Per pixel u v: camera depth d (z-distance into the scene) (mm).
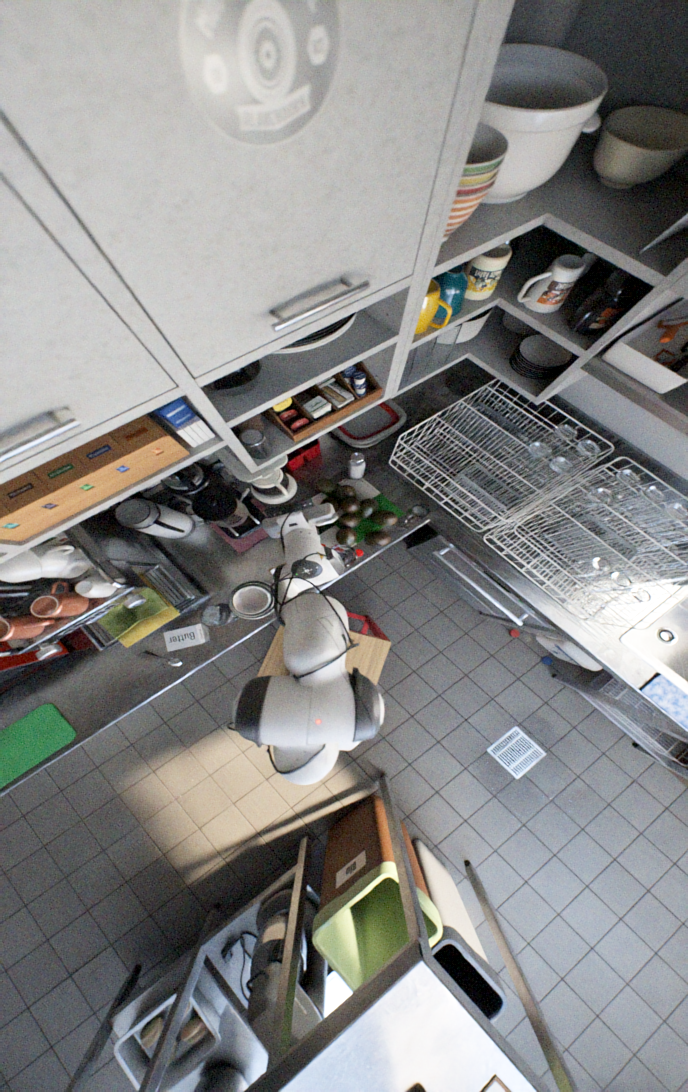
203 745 1702
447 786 1663
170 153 249
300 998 1093
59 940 1473
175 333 379
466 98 333
